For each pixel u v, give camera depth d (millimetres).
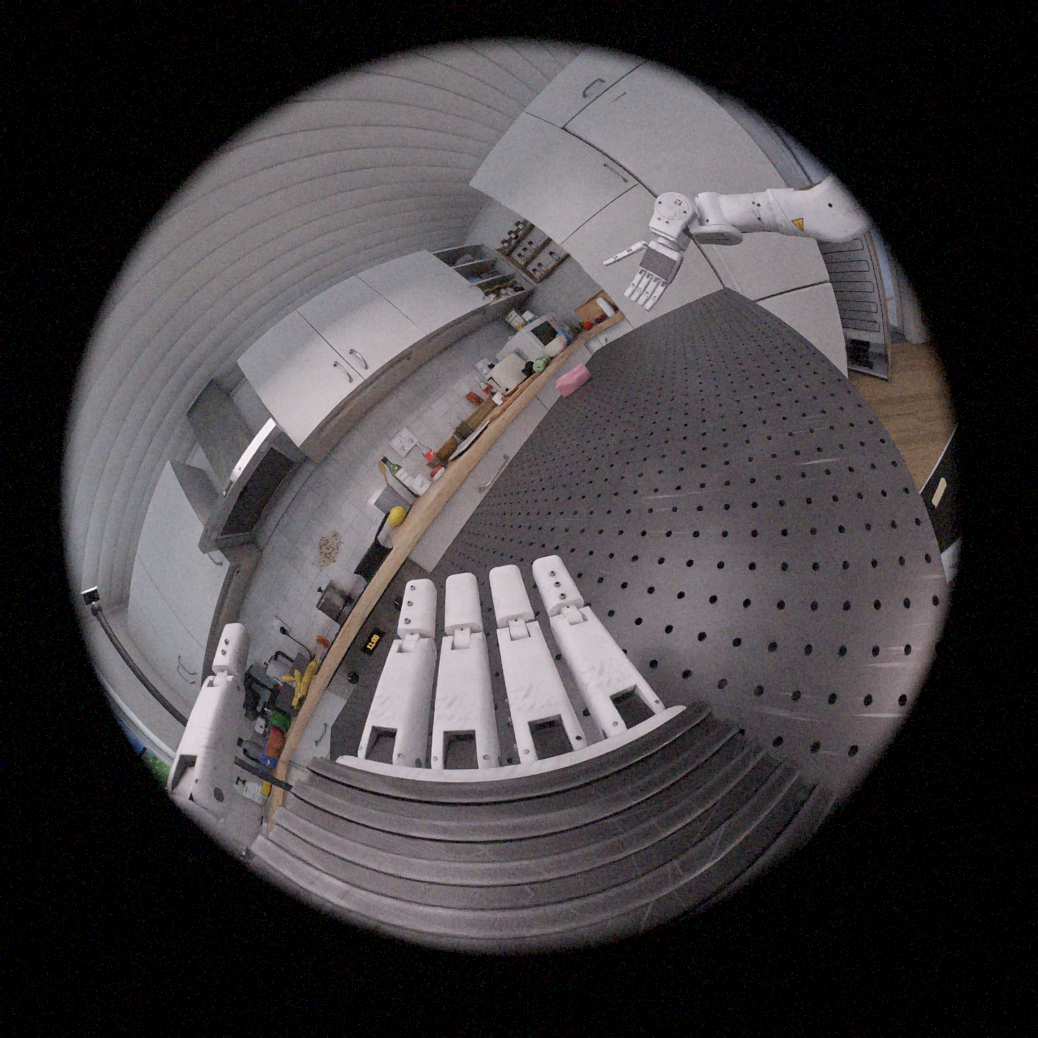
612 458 300
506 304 1408
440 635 303
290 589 782
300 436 643
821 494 55
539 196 475
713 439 176
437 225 842
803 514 67
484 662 59
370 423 1097
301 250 321
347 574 982
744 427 149
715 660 75
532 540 312
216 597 327
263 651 578
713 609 98
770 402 122
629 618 144
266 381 522
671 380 302
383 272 781
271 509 766
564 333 1232
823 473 56
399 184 310
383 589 574
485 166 326
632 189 266
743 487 124
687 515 159
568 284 1298
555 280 1315
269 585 707
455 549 497
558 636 69
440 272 970
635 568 170
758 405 137
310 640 790
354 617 514
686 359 301
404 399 1202
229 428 468
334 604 751
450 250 1067
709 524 137
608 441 336
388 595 593
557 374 1045
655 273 265
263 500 657
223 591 375
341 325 703
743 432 145
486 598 293
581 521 265
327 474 963
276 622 679
